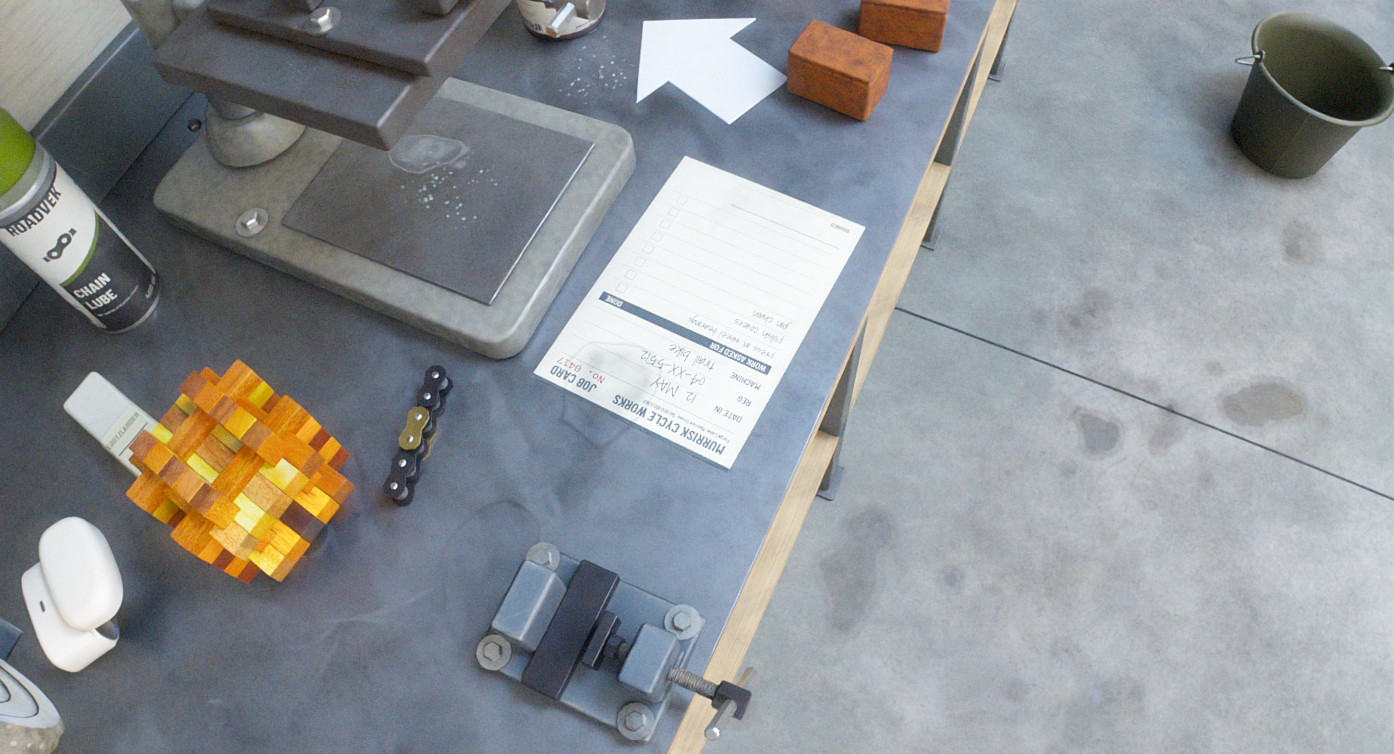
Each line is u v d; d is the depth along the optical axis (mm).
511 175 650
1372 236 1703
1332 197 1749
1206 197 1756
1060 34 1972
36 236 534
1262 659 1350
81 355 638
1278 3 2020
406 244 627
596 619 517
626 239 657
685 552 554
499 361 618
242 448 497
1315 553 1421
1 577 559
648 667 474
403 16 449
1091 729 1323
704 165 684
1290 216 1730
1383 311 1623
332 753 506
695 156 690
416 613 543
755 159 686
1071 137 1833
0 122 486
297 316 642
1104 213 1744
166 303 654
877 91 687
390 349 626
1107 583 1423
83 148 668
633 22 760
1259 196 1754
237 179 669
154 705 519
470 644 533
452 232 630
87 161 676
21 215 516
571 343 621
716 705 479
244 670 529
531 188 644
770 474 574
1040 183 1781
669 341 618
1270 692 1326
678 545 556
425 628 539
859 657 1393
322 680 526
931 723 1342
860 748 1331
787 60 732
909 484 1515
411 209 641
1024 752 1314
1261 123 1700
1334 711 1303
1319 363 1579
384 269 623
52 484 590
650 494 572
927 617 1415
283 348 631
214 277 662
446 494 577
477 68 745
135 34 673
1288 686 1327
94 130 672
